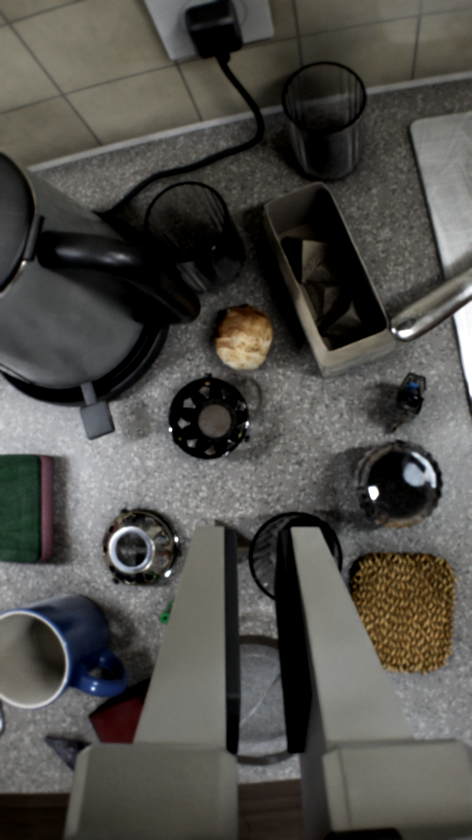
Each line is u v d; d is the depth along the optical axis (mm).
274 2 454
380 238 575
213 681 75
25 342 452
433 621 519
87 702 572
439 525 544
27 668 543
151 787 58
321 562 97
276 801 1404
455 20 496
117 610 576
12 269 386
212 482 575
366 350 512
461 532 541
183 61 509
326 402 568
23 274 397
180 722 69
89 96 534
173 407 559
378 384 563
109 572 581
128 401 594
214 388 574
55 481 597
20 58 467
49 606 515
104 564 582
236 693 78
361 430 561
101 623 560
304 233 584
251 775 545
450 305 472
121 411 594
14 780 575
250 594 561
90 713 526
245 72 537
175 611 86
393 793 58
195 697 72
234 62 521
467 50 540
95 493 590
